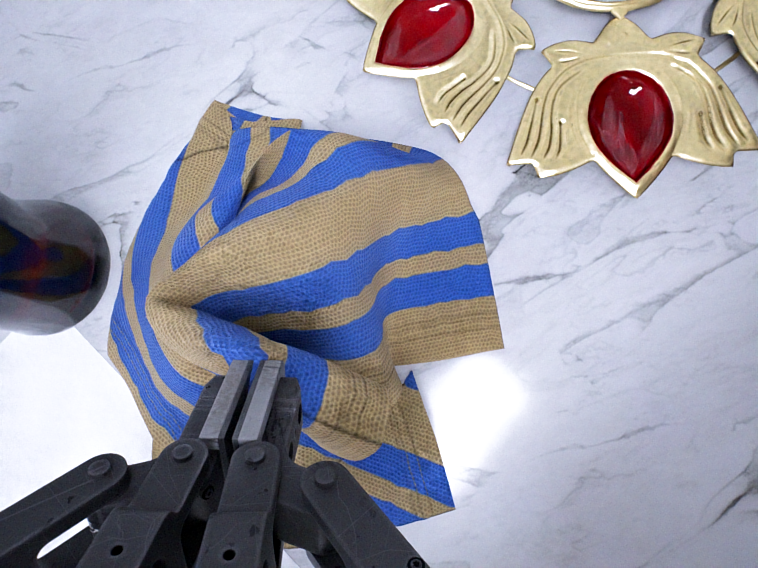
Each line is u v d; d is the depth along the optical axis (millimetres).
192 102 315
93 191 314
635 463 272
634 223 286
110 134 317
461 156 298
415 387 281
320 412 193
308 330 237
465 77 290
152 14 324
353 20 313
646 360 278
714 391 273
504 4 292
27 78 326
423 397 285
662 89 280
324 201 231
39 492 130
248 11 319
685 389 274
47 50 327
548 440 277
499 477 277
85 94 321
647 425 274
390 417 282
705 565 264
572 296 284
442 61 291
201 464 138
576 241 287
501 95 300
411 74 292
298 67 312
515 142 284
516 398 281
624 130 288
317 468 137
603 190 289
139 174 313
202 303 226
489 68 289
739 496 267
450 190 287
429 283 288
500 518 275
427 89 290
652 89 284
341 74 309
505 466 277
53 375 303
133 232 309
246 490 131
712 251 281
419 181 268
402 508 277
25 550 120
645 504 270
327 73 310
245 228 220
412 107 304
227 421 153
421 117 302
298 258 221
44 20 329
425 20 303
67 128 320
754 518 265
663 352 277
